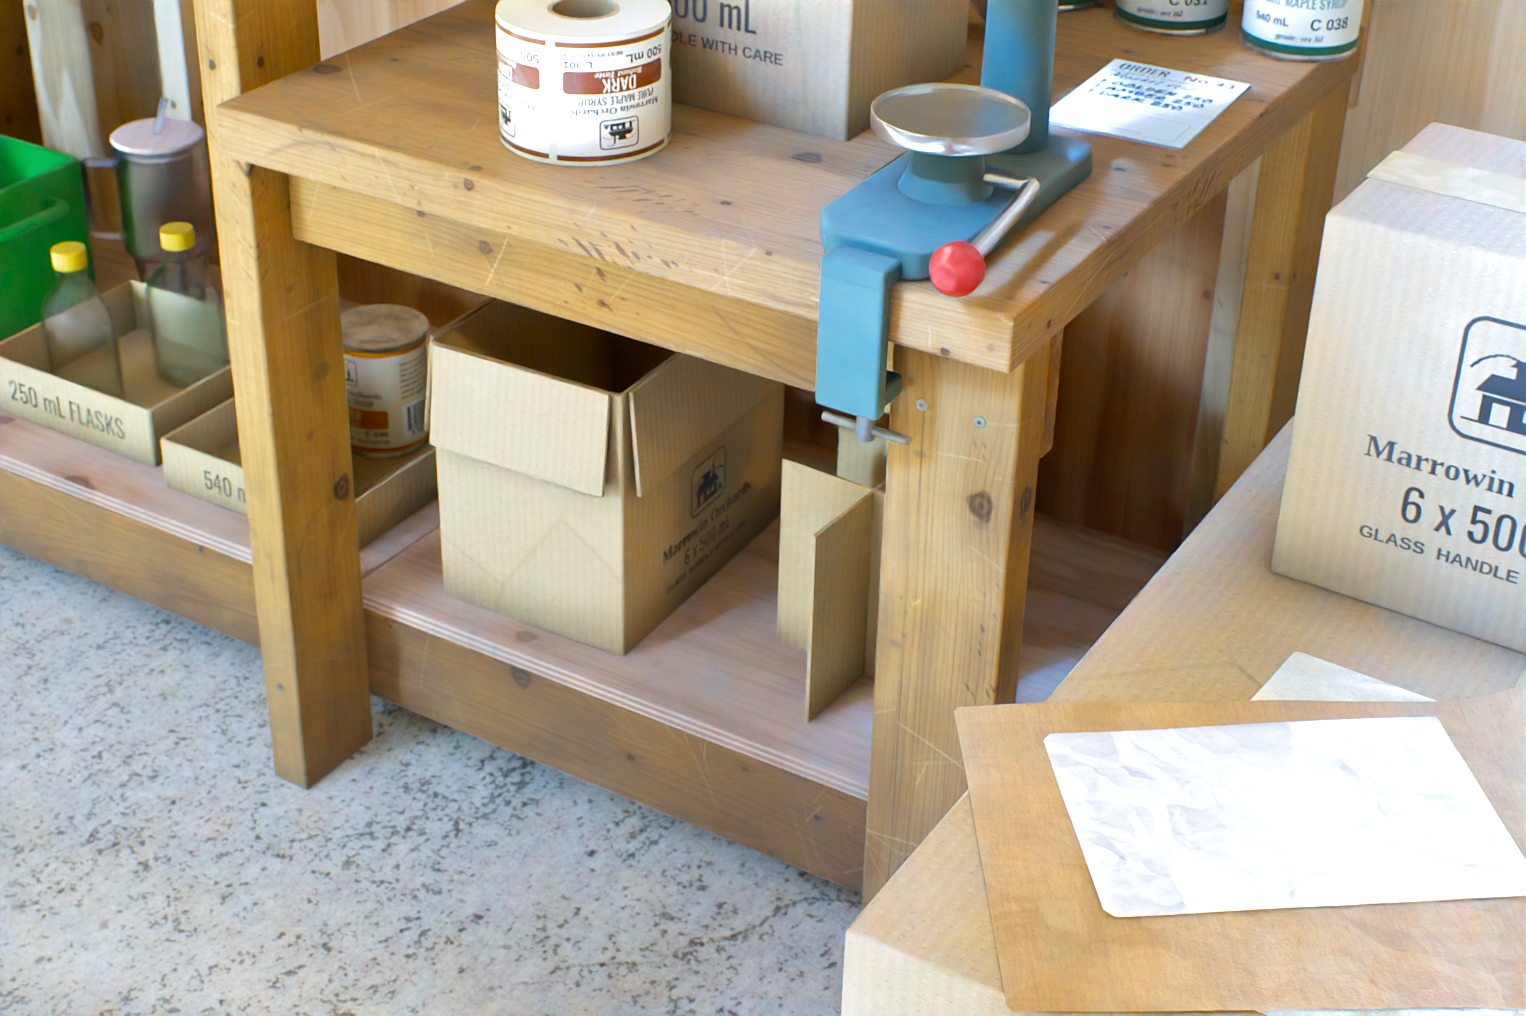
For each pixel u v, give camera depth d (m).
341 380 1.795
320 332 1.756
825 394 1.378
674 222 1.412
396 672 1.924
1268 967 1.073
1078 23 1.765
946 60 1.635
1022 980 1.064
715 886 1.813
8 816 1.875
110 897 1.789
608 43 1.450
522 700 1.852
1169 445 2.149
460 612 1.881
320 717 1.897
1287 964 1.075
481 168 1.485
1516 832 1.164
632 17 1.482
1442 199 1.288
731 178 1.477
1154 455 2.163
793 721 1.755
